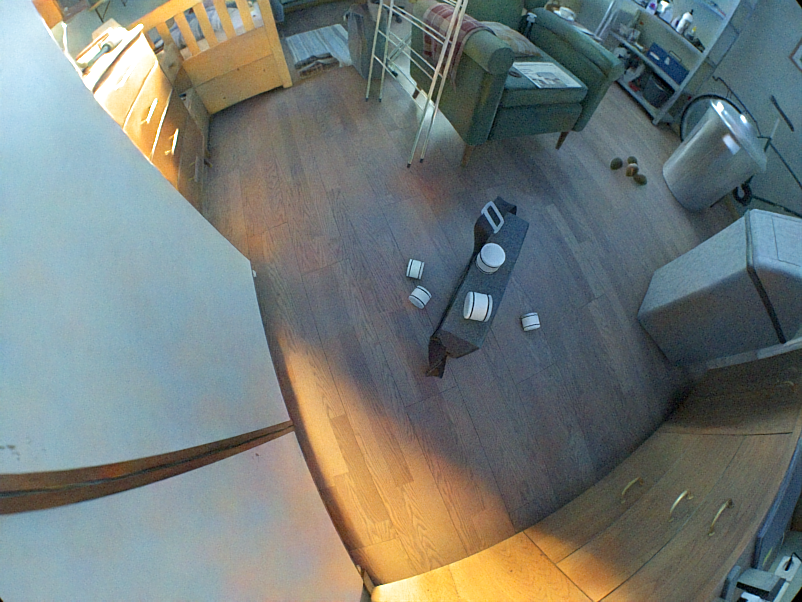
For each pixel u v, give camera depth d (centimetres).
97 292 24.8
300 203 113.7
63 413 14.2
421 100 136.1
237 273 80.6
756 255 38.5
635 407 87.3
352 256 106.1
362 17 101.6
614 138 135.2
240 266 84.8
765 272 35.1
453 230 109.7
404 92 138.6
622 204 117.6
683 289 73.2
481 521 77.1
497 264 64.6
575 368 93.2
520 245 72.2
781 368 35.8
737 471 28.0
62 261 18.8
